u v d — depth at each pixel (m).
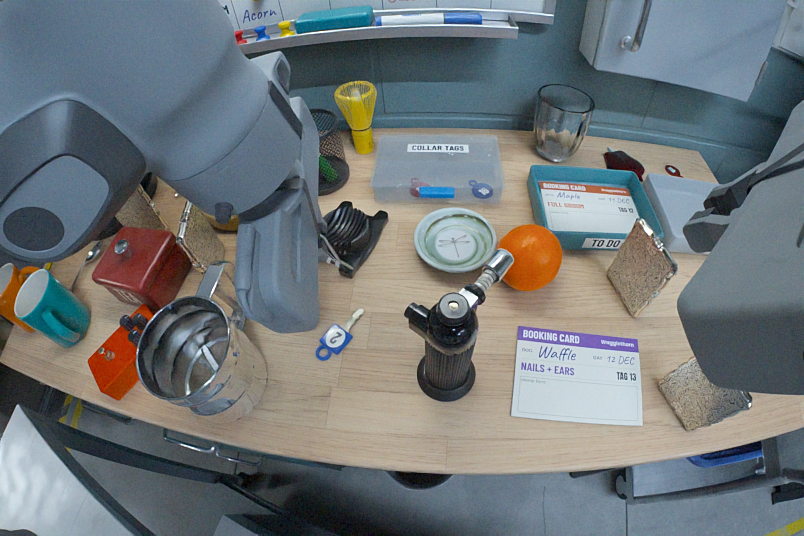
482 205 0.486
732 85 0.364
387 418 0.336
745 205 0.106
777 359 0.064
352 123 0.534
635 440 0.294
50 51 0.084
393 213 0.489
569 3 0.399
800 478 0.282
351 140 0.595
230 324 0.314
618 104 0.515
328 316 0.405
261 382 0.351
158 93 0.125
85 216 0.134
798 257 0.064
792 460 0.344
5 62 0.077
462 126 0.600
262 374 0.355
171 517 0.956
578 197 0.471
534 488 0.982
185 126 0.150
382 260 0.445
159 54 0.114
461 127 0.601
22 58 0.080
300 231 0.277
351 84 0.510
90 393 0.356
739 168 0.555
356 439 0.325
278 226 0.242
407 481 1.016
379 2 0.423
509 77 0.513
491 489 0.998
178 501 0.993
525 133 0.578
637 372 0.332
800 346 0.057
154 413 0.343
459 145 0.507
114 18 0.091
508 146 0.559
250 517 0.801
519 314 0.389
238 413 0.331
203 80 0.138
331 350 0.378
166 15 0.107
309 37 0.414
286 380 0.364
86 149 0.115
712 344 0.085
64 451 0.342
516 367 0.352
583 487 0.960
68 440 0.420
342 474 1.059
